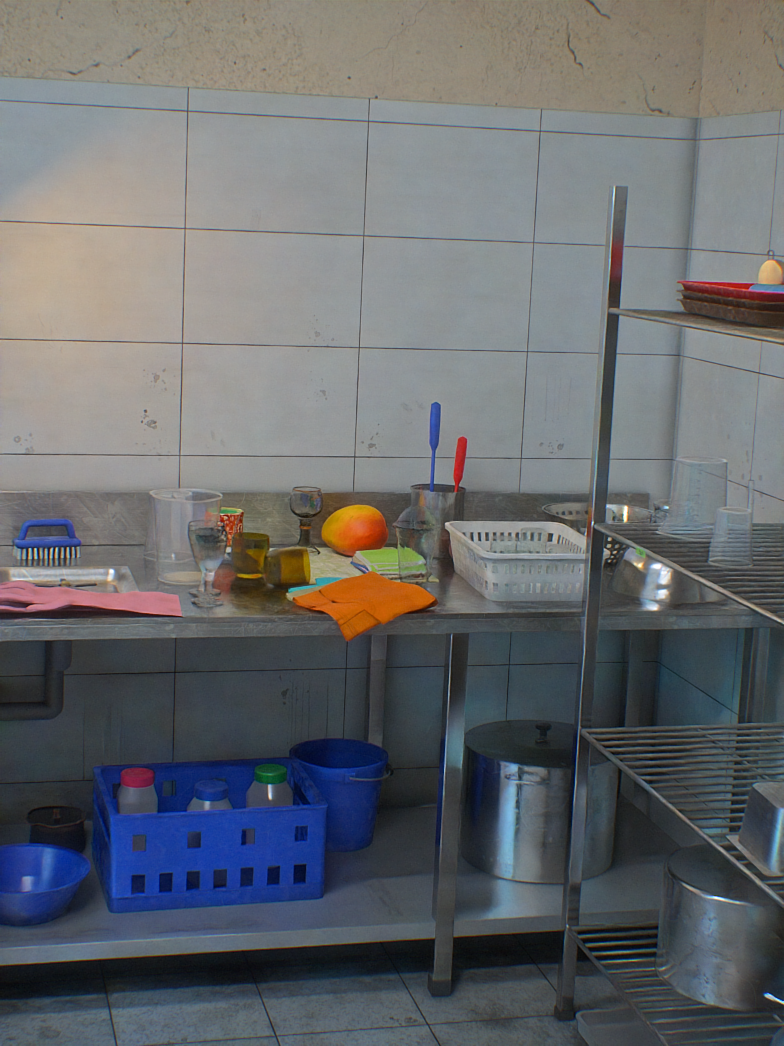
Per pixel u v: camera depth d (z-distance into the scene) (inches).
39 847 138.75
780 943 118.48
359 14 148.09
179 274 148.24
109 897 134.58
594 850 145.34
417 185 151.84
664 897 123.31
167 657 154.12
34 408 147.33
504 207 154.11
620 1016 133.01
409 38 149.49
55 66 142.85
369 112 149.66
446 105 151.18
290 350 151.77
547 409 158.53
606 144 155.33
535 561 134.64
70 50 142.91
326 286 151.52
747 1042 131.11
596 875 146.17
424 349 154.70
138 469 150.41
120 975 138.03
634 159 156.22
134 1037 127.88
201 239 148.15
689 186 157.96
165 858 134.90
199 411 150.81
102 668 152.87
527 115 153.09
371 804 149.77
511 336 156.44
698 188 156.67
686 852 126.71
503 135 152.89
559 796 142.83
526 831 143.51
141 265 147.33
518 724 152.51
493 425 157.57
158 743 155.36
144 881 140.12
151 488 151.01
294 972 139.93
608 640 164.25
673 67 155.70
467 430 157.05
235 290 149.65
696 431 157.09
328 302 151.82
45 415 147.66
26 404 147.11
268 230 149.40
